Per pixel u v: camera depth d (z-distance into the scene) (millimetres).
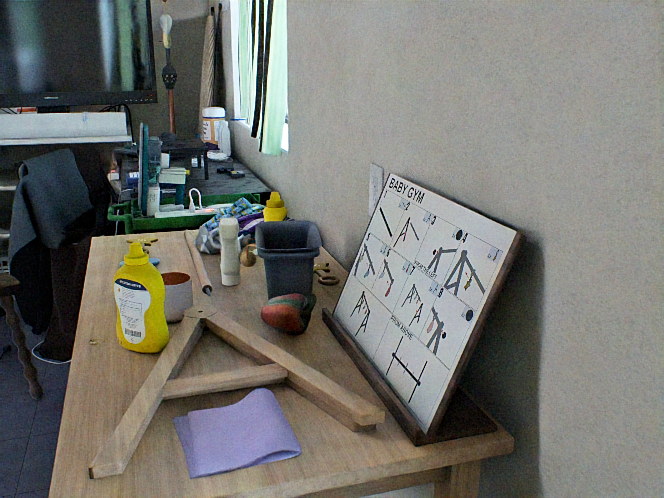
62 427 889
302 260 1251
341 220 1602
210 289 1378
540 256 815
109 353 1106
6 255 3597
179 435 866
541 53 779
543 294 816
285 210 1482
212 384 948
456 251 921
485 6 889
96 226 3011
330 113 1616
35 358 2669
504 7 846
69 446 847
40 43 3119
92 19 3200
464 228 919
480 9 902
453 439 867
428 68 1072
